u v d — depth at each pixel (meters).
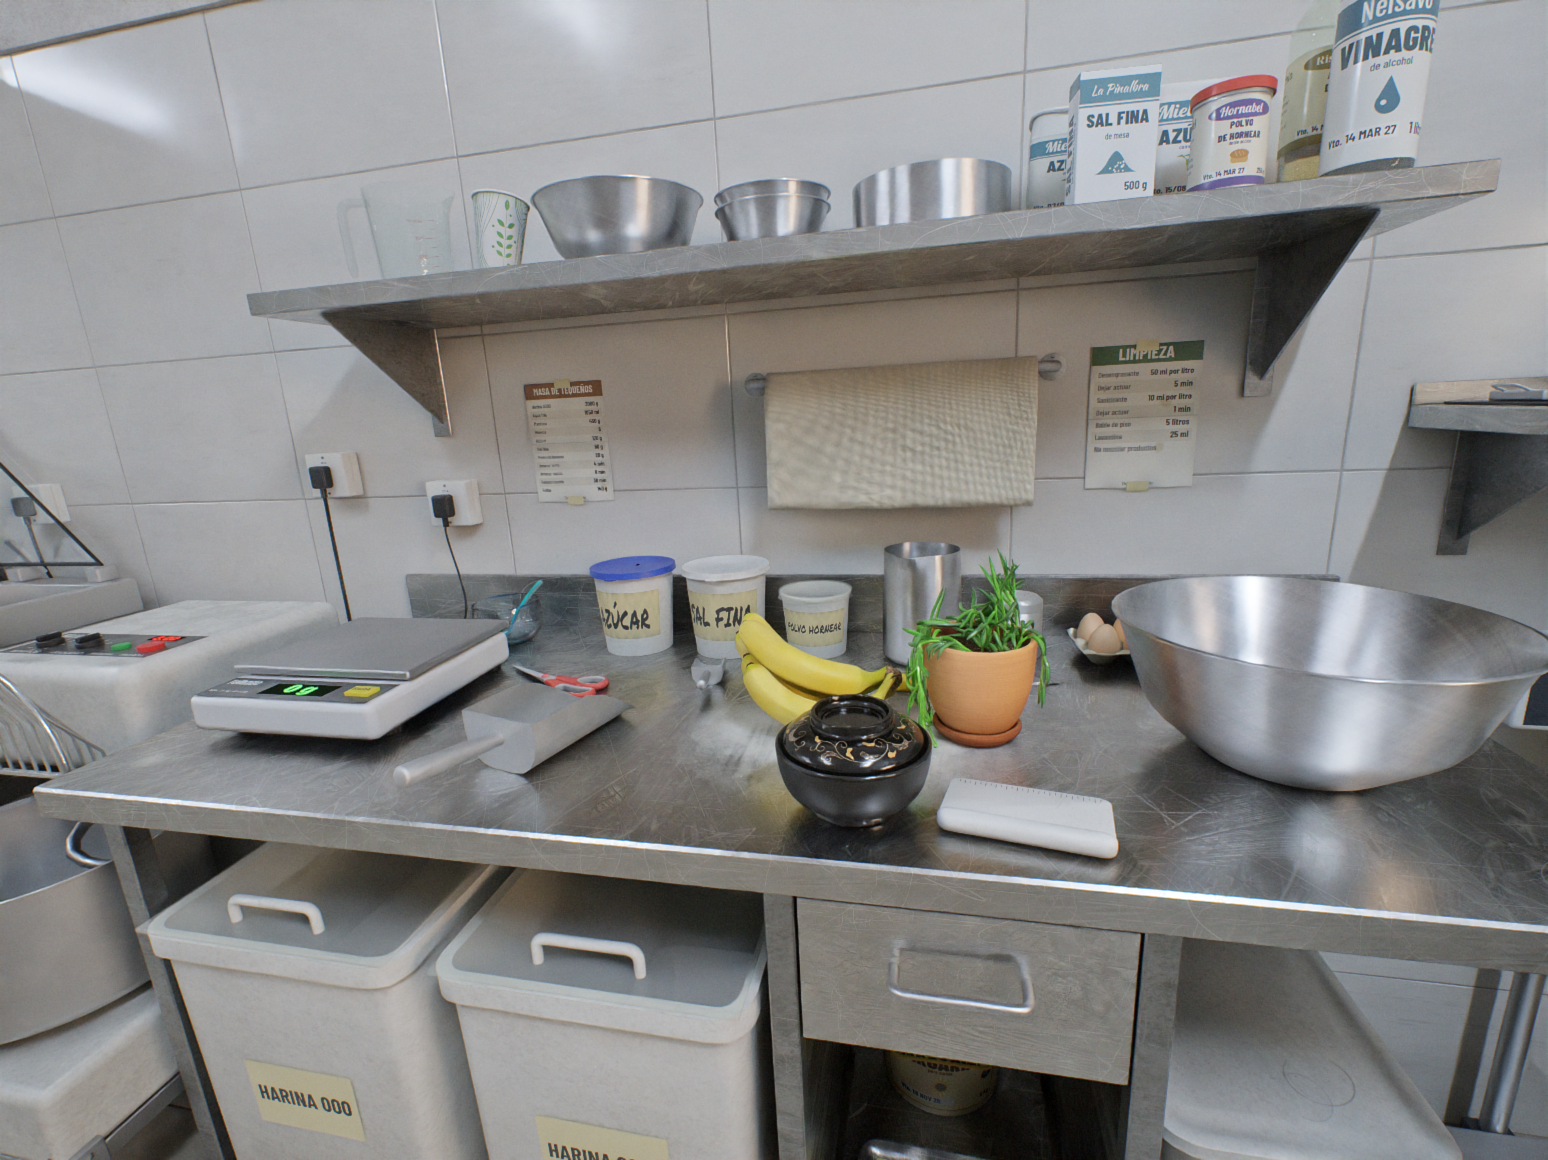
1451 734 0.577
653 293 1.013
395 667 0.923
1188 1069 0.815
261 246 1.305
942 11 0.987
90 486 1.535
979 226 0.791
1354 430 1.002
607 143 1.127
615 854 0.655
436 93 1.167
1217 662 0.625
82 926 0.961
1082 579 1.114
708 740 0.844
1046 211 0.773
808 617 1.073
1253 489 1.048
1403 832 0.607
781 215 0.907
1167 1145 0.776
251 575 1.499
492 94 1.148
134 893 0.890
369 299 0.974
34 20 1.282
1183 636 0.866
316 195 1.257
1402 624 0.769
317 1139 0.909
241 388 1.390
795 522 1.213
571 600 1.323
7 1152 0.937
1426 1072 1.208
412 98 1.178
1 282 1.454
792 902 0.681
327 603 1.343
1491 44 0.872
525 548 1.339
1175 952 0.606
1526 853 0.572
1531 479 0.876
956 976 0.660
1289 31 0.911
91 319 1.427
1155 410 1.048
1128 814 0.653
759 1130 0.805
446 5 1.130
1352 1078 0.795
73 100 1.316
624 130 1.117
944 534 1.163
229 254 1.324
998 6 0.972
